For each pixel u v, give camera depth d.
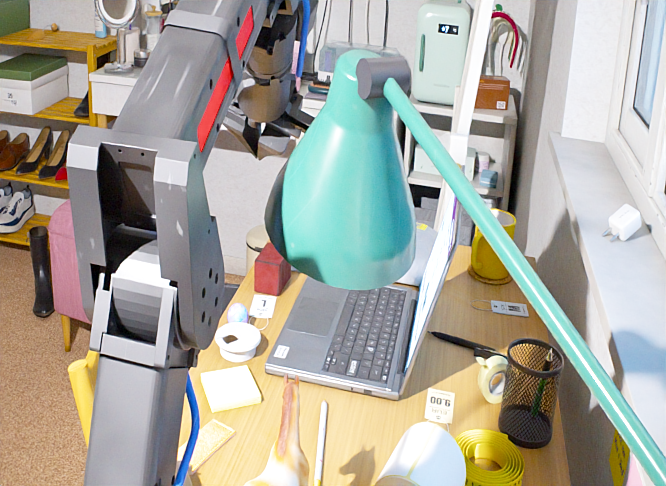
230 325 1.189
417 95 2.527
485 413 1.073
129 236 0.478
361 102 0.492
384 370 1.121
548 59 1.989
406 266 0.536
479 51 1.544
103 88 2.670
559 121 1.681
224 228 3.212
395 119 2.474
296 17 0.658
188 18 0.511
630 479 0.816
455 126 1.954
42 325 2.774
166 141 0.436
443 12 2.428
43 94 2.968
